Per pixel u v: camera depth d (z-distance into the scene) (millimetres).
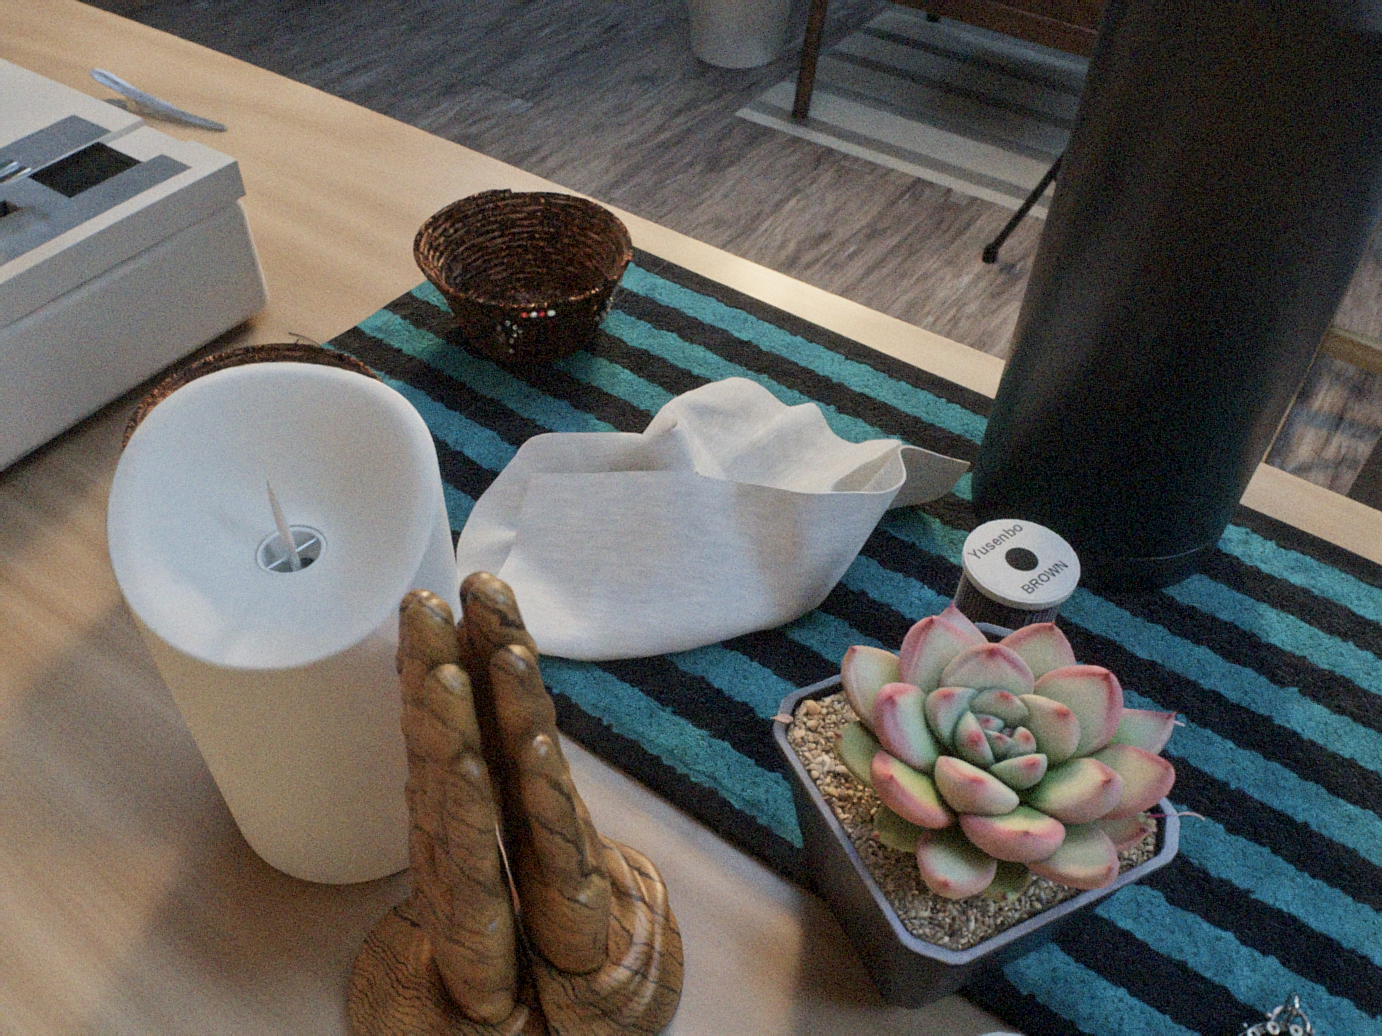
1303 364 339
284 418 281
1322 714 364
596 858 250
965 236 2059
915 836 257
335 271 533
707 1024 298
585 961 274
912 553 409
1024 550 333
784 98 2411
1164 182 299
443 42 2580
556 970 280
